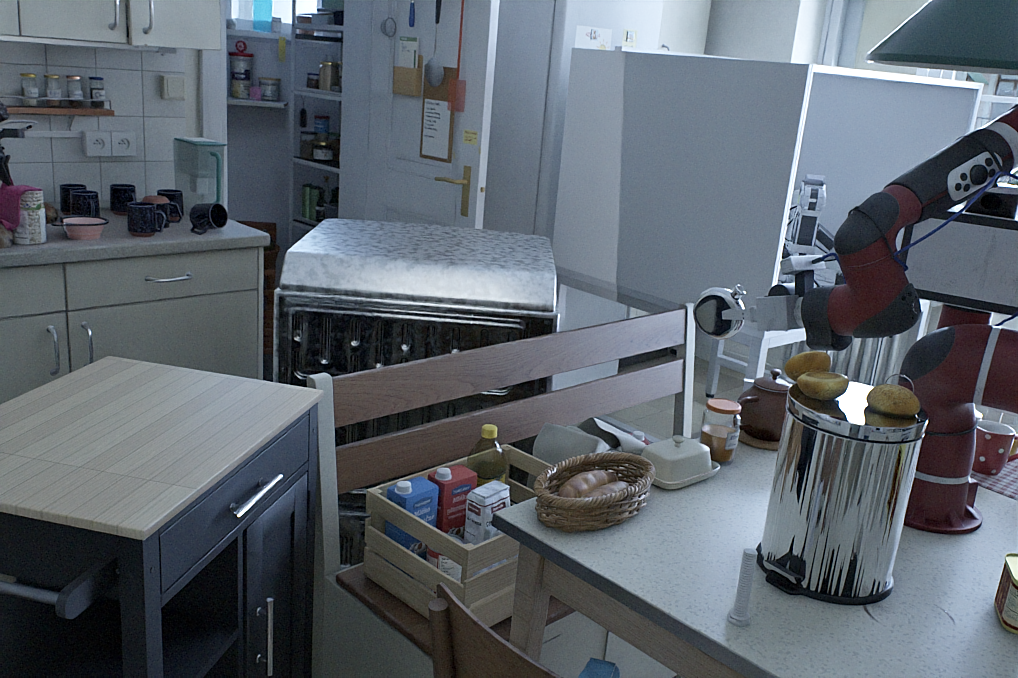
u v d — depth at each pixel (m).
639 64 3.170
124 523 1.222
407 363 2.034
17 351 2.574
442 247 2.667
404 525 1.787
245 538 1.535
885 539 1.389
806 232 3.175
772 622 1.343
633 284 3.323
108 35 2.741
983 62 1.350
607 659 2.079
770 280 2.893
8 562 1.303
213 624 1.567
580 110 3.405
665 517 1.631
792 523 1.419
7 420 1.502
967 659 1.295
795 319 1.570
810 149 4.021
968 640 1.341
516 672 1.097
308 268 2.433
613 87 3.271
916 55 1.403
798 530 1.412
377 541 1.859
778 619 1.352
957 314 1.618
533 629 1.636
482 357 2.179
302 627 1.840
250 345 3.079
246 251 2.975
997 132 1.452
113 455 1.412
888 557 1.409
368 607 1.847
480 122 3.389
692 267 3.115
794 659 1.261
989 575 1.529
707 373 4.540
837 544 1.384
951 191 1.413
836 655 1.278
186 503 1.307
